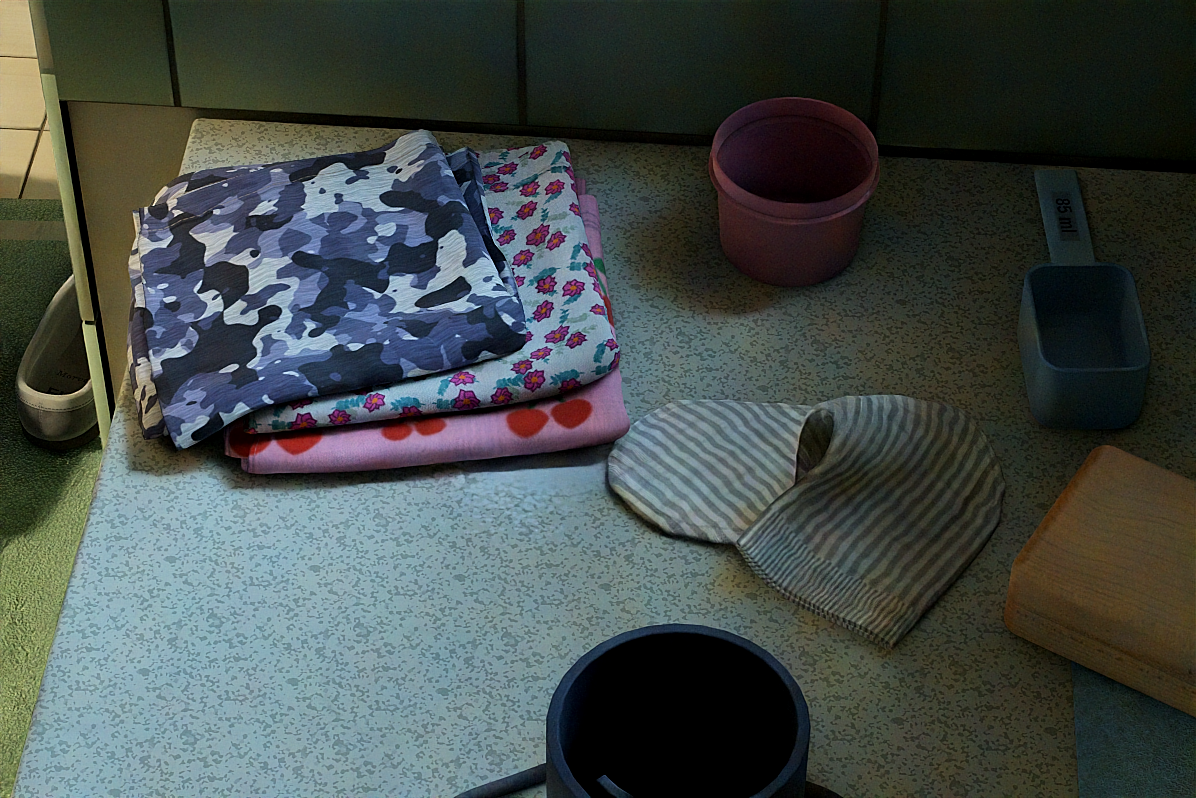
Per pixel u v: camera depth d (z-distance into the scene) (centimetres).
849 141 121.4
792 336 119.1
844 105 125.7
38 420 234.9
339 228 119.7
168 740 104.4
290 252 118.7
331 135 127.7
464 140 127.5
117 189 133.6
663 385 117.0
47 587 227.3
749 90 125.5
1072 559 104.7
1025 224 123.9
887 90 124.9
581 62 125.2
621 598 109.2
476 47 125.0
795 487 109.1
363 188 121.7
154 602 108.9
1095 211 124.5
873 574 109.4
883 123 126.3
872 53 123.6
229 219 121.1
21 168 262.8
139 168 132.6
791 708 88.9
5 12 278.7
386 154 124.2
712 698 92.5
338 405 113.0
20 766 103.6
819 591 108.8
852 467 109.2
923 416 111.5
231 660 107.0
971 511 111.7
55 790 102.8
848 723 105.1
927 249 122.8
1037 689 106.2
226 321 116.5
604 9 123.0
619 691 91.8
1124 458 108.2
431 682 106.3
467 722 105.0
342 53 125.9
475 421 113.6
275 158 126.6
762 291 120.9
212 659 107.0
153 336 116.7
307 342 114.8
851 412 108.8
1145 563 104.6
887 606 108.2
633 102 126.5
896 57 123.6
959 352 118.5
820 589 108.9
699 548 110.9
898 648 107.5
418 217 120.1
